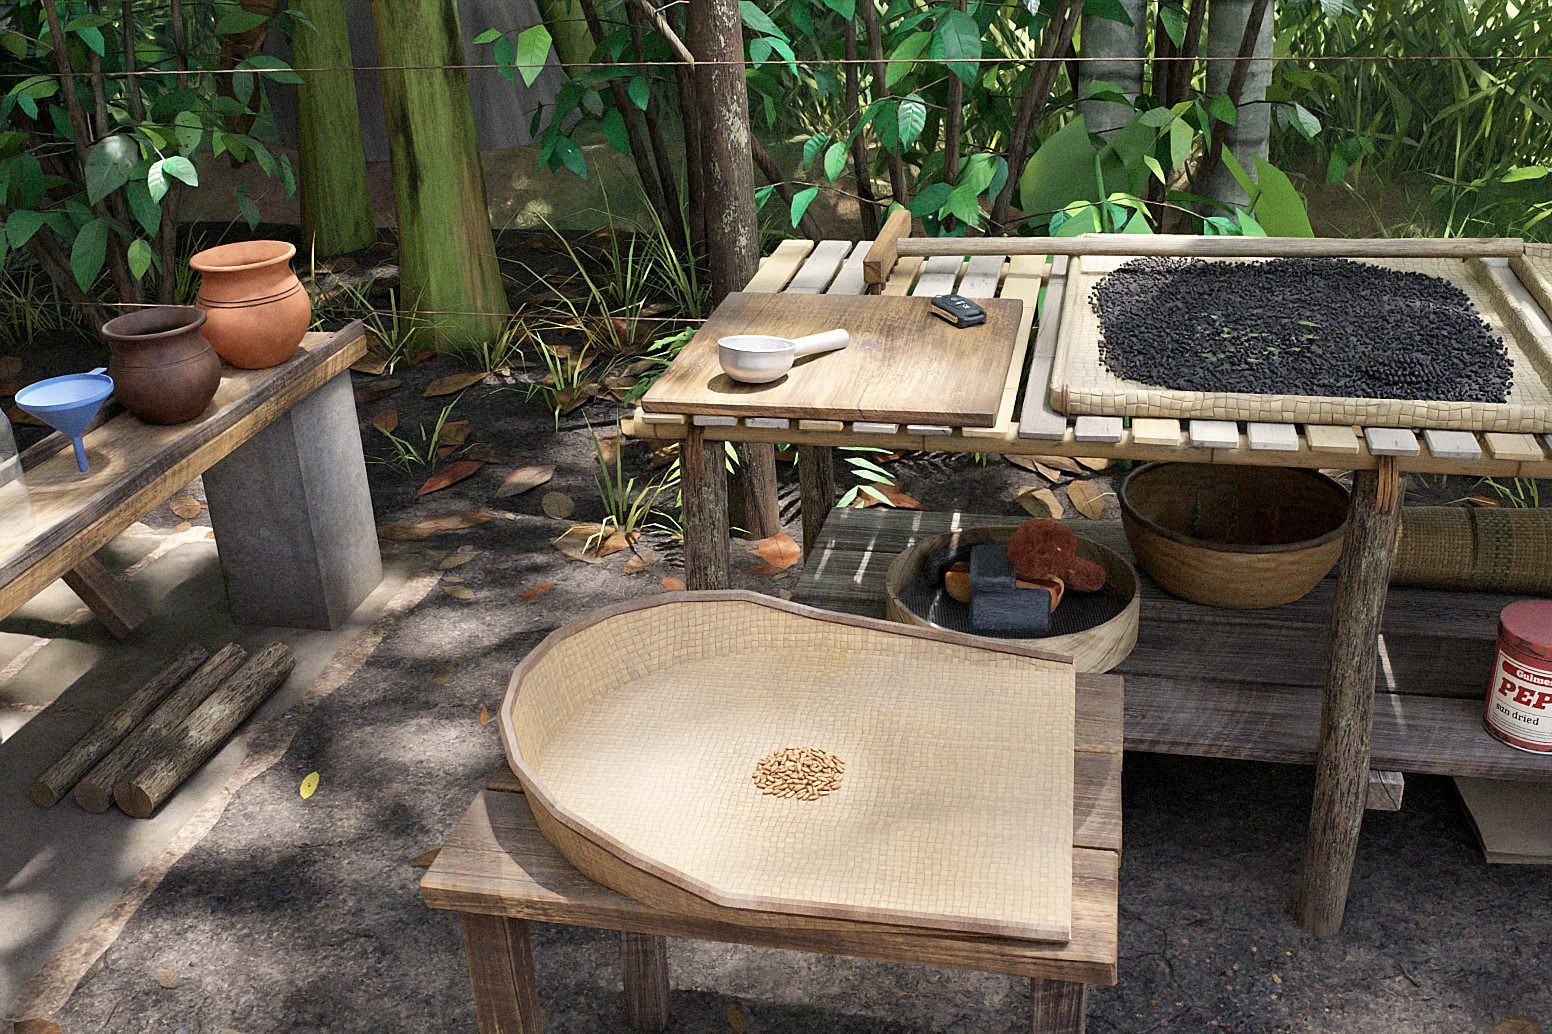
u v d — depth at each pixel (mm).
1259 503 2140
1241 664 1845
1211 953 1707
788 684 1375
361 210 4100
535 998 1241
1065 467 2859
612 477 2967
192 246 4221
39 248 3297
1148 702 1777
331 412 2420
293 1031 1653
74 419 1936
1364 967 1674
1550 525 1922
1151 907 1783
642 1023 1627
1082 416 1544
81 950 1783
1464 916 1741
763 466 2674
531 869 1153
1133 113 3167
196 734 2102
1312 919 1718
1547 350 1585
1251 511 2144
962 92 2878
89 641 2471
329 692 2305
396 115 3318
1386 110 3862
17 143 3470
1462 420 1461
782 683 1377
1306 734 1702
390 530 2821
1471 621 1914
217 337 2287
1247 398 1500
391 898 1856
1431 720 1716
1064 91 4220
